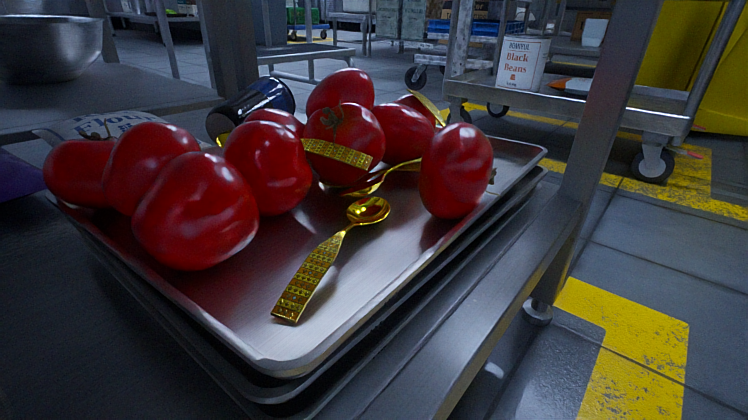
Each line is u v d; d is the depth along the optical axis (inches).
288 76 65.30
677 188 41.34
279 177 11.24
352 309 8.66
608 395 18.85
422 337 10.59
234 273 9.78
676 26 56.02
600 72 16.05
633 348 21.53
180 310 9.73
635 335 22.40
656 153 40.54
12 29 32.17
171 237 8.61
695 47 52.32
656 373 20.09
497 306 11.81
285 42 155.61
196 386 9.04
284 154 11.48
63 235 14.43
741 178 44.47
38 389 8.84
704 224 34.47
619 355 21.06
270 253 10.62
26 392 8.77
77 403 8.57
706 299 25.42
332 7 239.25
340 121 13.16
